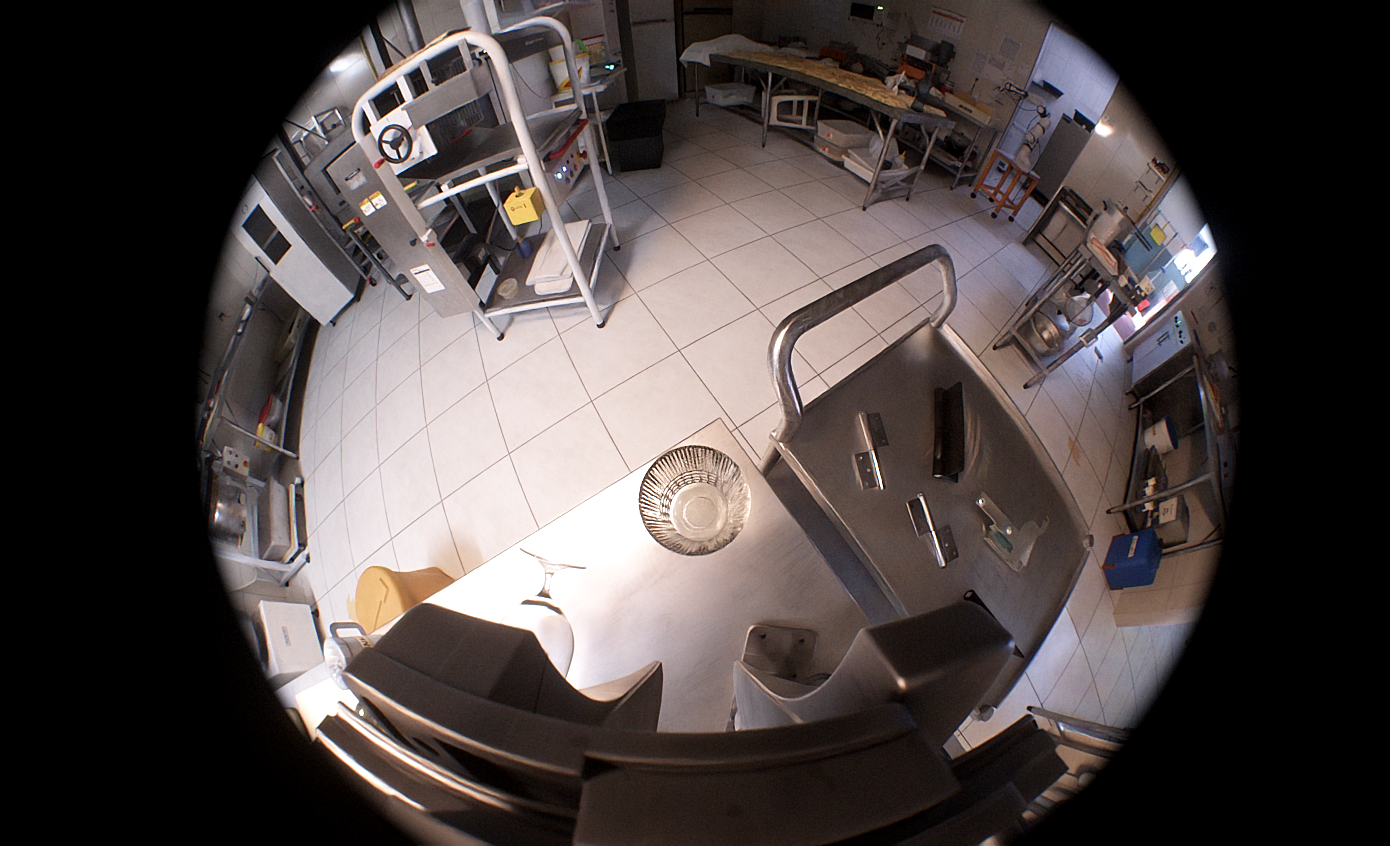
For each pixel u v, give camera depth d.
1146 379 1.176
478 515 1.138
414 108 0.354
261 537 0.612
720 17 2.146
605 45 1.560
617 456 1.261
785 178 2.147
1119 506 0.976
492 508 1.154
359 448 1.223
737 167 2.209
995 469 0.391
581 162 1.032
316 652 0.565
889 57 2.069
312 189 0.572
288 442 1.191
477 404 1.346
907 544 0.354
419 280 0.924
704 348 1.465
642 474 0.351
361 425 1.283
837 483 0.388
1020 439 0.410
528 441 1.278
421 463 1.214
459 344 1.496
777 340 0.313
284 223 0.684
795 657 0.265
